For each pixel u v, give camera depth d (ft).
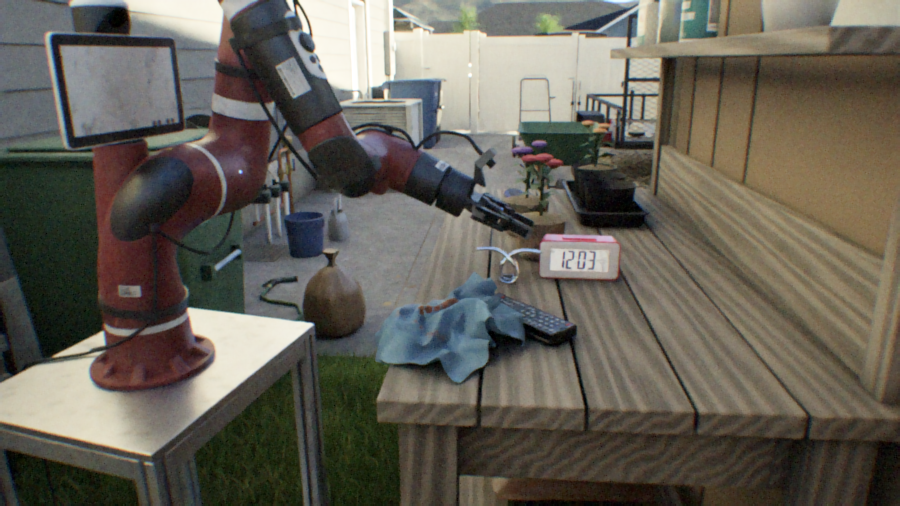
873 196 2.603
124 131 3.178
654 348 2.640
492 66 34.889
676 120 5.641
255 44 2.885
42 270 6.667
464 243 4.196
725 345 2.658
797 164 3.298
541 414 2.218
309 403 4.192
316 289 9.372
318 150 3.041
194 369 3.482
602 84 34.602
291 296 11.291
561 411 2.207
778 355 2.560
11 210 6.451
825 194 3.002
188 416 3.066
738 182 3.777
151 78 3.330
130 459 2.829
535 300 3.187
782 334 2.756
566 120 35.355
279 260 13.360
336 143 3.025
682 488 5.250
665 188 5.299
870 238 2.621
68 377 3.455
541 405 2.216
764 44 2.225
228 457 6.352
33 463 6.558
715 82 4.615
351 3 27.076
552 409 2.209
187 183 3.166
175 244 3.308
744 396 2.252
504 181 21.826
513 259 3.442
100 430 2.948
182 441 2.970
